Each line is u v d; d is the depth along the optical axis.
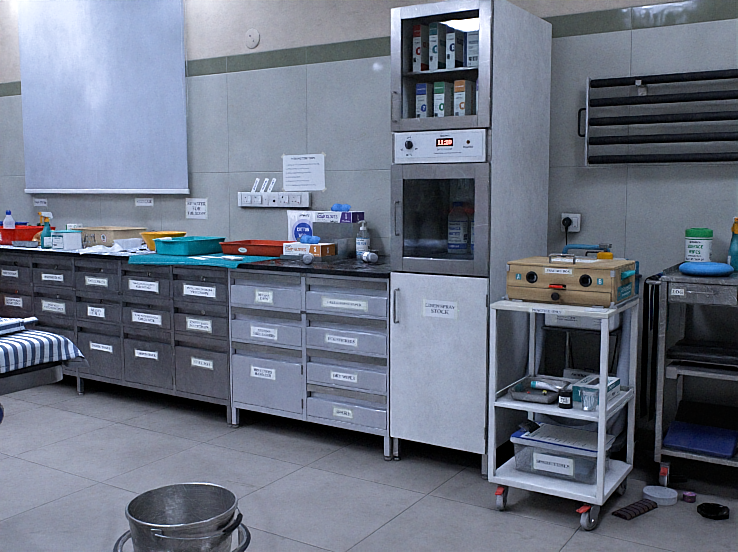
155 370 4.218
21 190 5.942
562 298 2.840
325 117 4.402
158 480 3.247
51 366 1.964
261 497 3.066
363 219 4.205
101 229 4.861
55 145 5.588
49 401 4.458
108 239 4.851
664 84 3.432
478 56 3.202
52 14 5.480
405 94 3.370
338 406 3.587
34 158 5.728
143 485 3.193
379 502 3.016
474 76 3.365
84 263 4.454
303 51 4.442
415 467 3.393
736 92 3.220
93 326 4.461
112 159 5.282
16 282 4.815
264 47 4.596
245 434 3.853
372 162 4.263
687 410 3.350
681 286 3.020
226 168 4.827
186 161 4.919
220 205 4.880
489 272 3.153
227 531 2.068
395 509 2.950
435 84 3.299
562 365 3.791
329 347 3.597
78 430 3.921
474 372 3.203
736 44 3.268
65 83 5.471
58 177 5.601
